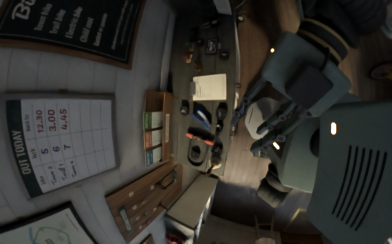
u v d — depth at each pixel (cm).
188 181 136.7
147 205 66.6
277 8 86.8
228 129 58.4
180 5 57.5
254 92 14.7
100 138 38.5
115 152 45.3
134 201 55.8
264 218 124.0
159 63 65.9
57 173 21.6
